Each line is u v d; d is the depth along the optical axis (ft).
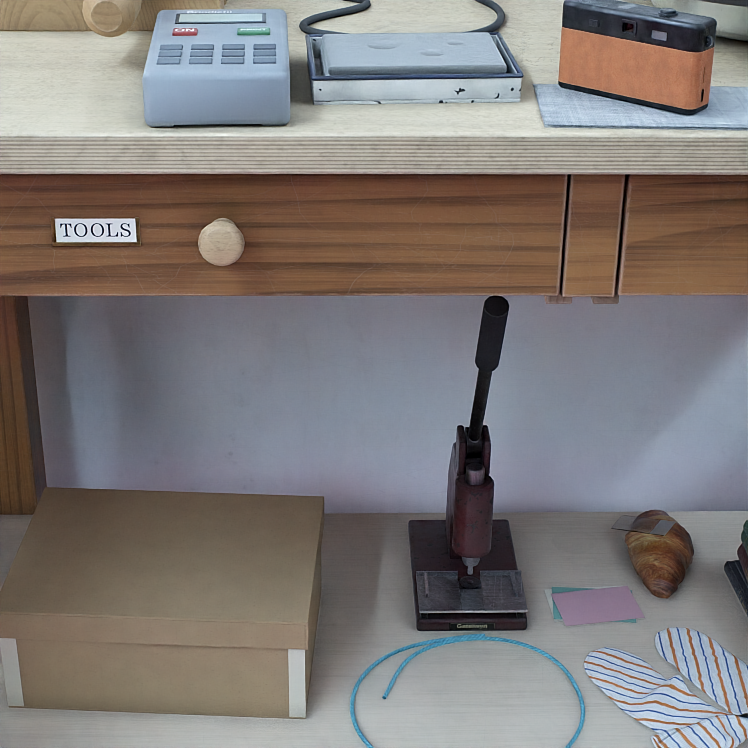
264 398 6.369
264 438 6.457
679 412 6.448
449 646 5.422
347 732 5.019
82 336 6.216
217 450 6.479
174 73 3.427
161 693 5.048
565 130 3.499
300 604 4.960
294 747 4.953
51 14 4.160
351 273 3.744
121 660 4.992
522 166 3.509
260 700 5.043
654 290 3.785
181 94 3.442
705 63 3.530
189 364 6.287
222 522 5.375
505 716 5.096
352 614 5.580
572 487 6.607
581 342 6.284
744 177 3.653
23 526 6.061
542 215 3.686
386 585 5.740
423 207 3.669
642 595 5.699
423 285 3.764
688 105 3.550
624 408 6.433
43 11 4.155
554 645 5.432
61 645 4.975
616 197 3.676
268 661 4.967
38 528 5.330
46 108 3.602
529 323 6.238
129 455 6.480
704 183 3.658
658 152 3.501
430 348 6.280
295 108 3.618
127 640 4.939
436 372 6.332
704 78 3.548
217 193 3.640
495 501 6.631
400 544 5.979
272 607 4.944
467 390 6.375
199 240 3.598
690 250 3.738
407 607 5.621
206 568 5.131
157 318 6.187
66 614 4.902
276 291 3.761
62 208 3.647
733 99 3.690
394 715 5.095
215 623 4.891
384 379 6.341
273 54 3.535
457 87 3.644
